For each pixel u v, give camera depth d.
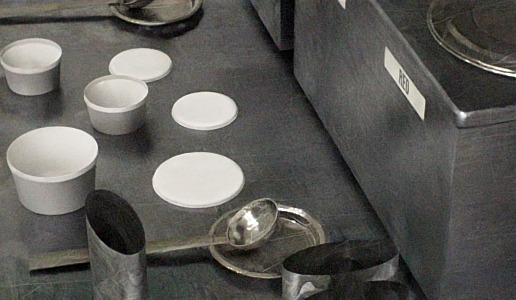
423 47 1.238
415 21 1.277
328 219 1.422
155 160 1.510
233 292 1.327
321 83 1.528
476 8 1.280
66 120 1.576
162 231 1.406
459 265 1.244
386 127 1.335
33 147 1.469
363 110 1.397
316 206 1.441
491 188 1.203
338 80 1.464
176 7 1.796
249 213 1.397
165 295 1.323
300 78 1.609
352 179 1.480
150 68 1.659
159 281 1.340
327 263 1.162
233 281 1.340
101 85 1.581
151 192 1.461
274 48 1.710
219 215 1.428
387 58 1.298
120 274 1.152
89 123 1.571
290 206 1.421
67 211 1.428
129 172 1.491
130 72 1.651
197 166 1.490
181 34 1.739
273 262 1.363
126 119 1.538
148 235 1.400
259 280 1.341
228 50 1.706
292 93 1.624
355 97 1.416
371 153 1.394
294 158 1.513
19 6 1.800
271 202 1.379
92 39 1.729
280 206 1.422
